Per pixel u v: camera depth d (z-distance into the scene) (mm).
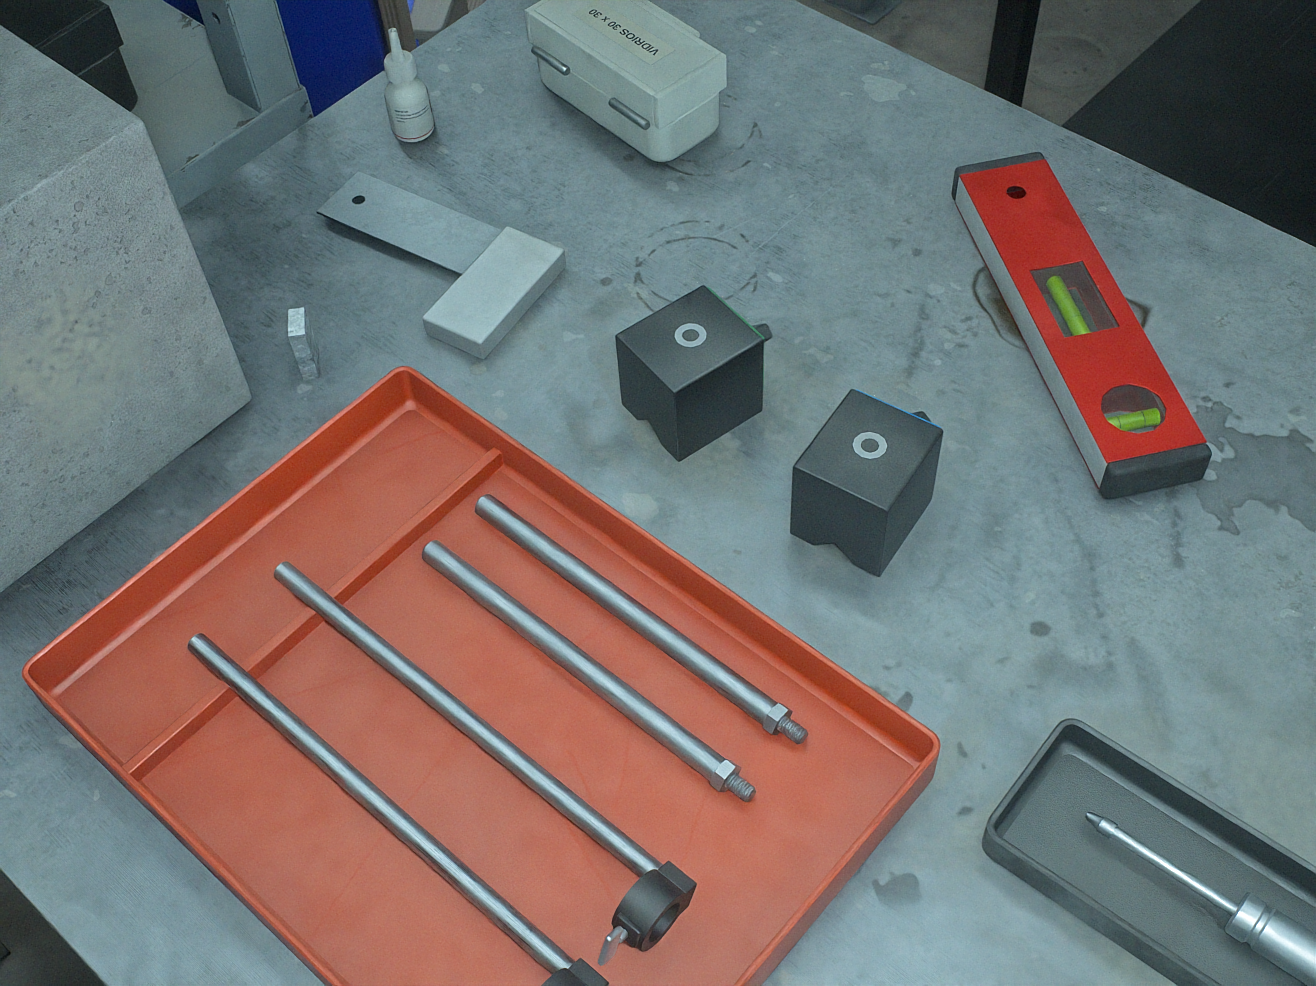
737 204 885
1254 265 837
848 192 887
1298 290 825
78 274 675
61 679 702
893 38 2343
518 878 637
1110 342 778
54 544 751
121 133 654
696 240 868
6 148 651
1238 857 628
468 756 672
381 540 746
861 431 709
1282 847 612
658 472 769
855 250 858
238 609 725
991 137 910
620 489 763
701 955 614
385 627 715
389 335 834
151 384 745
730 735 673
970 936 618
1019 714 677
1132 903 619
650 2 920
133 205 678
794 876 632
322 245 880
